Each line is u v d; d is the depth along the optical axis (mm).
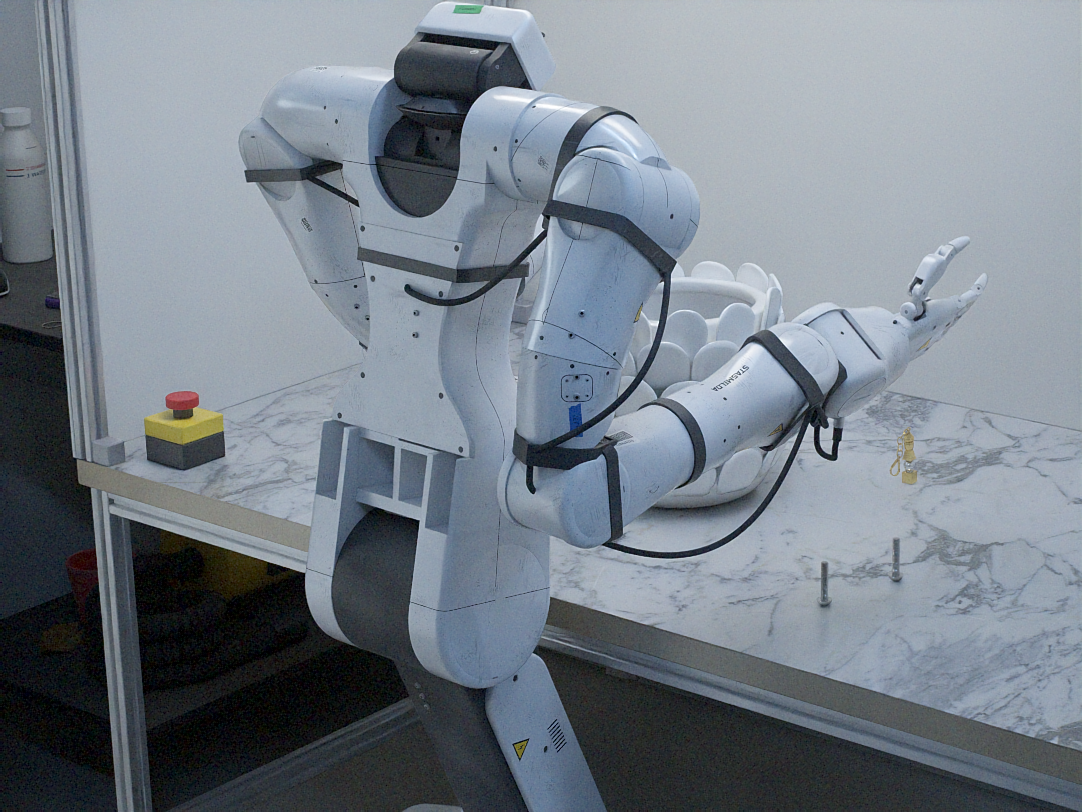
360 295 2696
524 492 2351
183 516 3102
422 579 2495
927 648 2563
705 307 3063
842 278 3364
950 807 3830
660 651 2637
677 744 4061
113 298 3195
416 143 2502
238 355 3372
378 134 2523
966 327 3258
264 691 4299
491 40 2474
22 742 4135
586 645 2728
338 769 4009
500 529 2514
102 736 4148
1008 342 3223
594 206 2312
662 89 3480
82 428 3179
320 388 3442
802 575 2757
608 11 3507
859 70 3268
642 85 3501
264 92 3326
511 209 2446
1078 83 3072
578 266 2305
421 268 2482
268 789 3500
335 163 2633
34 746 4119
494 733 2633
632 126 2349
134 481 3130
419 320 2494
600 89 3550
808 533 2877
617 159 2302
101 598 3248
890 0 3213
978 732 2402
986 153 3177
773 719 4134
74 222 3089
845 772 3951
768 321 2930
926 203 3252
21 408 4183
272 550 3021
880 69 3247
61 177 3087
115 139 3154
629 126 2347
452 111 2457
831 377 2521
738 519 2925
